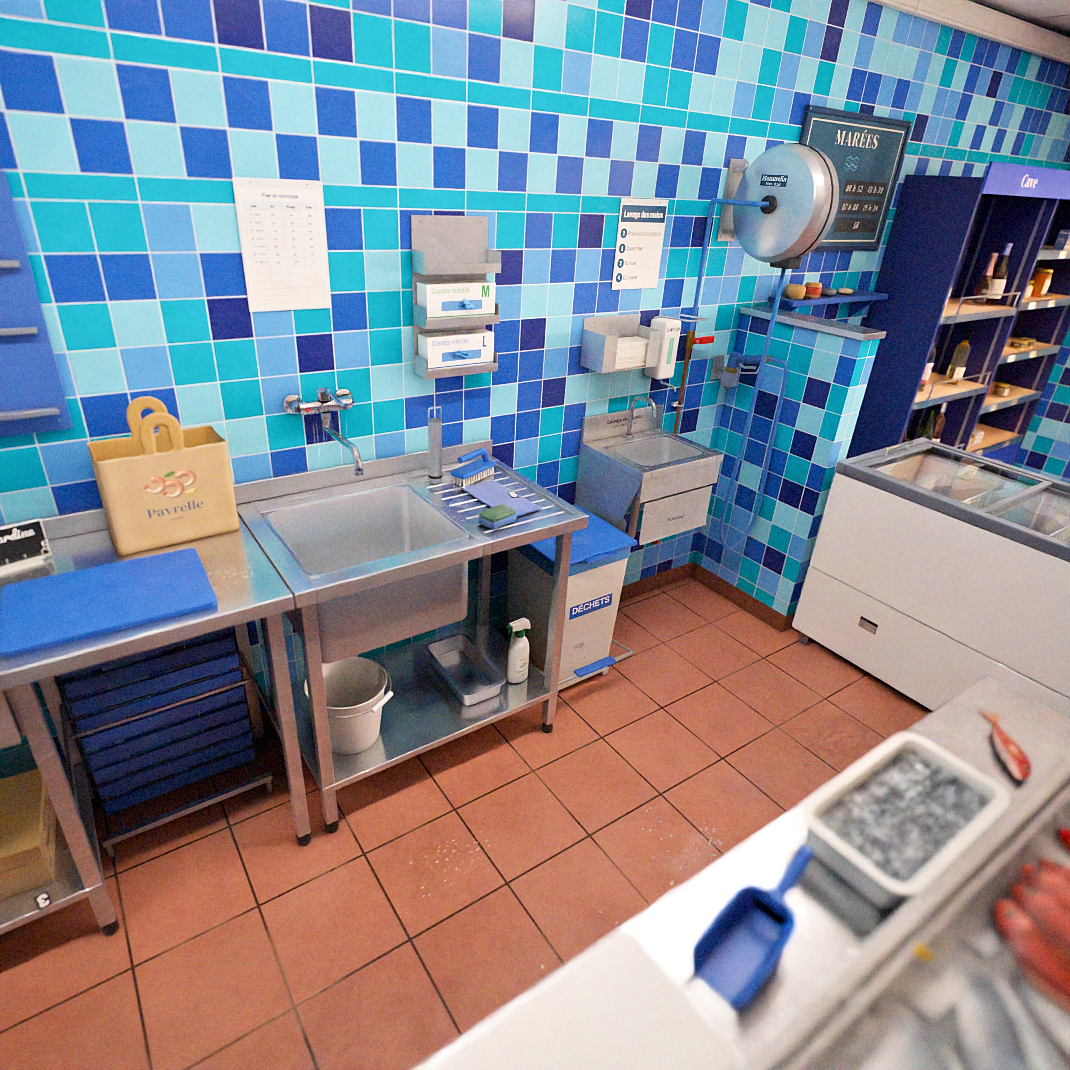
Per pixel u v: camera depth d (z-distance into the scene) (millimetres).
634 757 2393
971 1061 667
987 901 819
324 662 1796
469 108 1923
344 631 1783
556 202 2198
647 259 2497
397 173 1886
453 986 1690
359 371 2059
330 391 1960
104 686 1826
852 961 689
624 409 2753
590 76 2087
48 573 1621
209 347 1799
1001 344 3673
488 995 1676
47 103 1433
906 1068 658
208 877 1911
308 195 1778
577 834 2100
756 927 913
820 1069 652
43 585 1547
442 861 1994
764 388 2894
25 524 1619
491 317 2138
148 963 1700
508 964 1744
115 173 1543
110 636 1424
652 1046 767
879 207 3126
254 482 1997
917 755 1154
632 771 2336
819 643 3055
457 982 1699
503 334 2289
